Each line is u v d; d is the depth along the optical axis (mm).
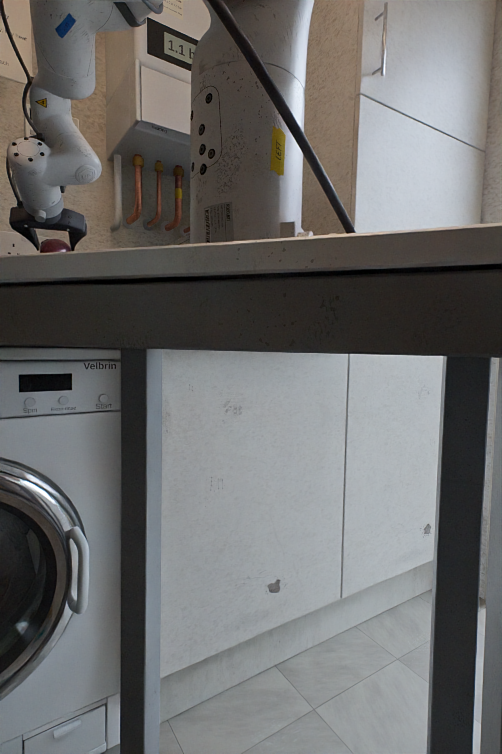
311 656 1185
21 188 802
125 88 1135
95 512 838
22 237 1204
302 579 1108
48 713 819
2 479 708
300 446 1073
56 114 800
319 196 1229
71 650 833
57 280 244
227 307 211
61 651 823
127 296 230
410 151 1218
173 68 1115
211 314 214
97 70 1294
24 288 253
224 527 966
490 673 201
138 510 560
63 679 829
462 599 436
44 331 250
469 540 430
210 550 950
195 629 943
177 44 1115
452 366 425
